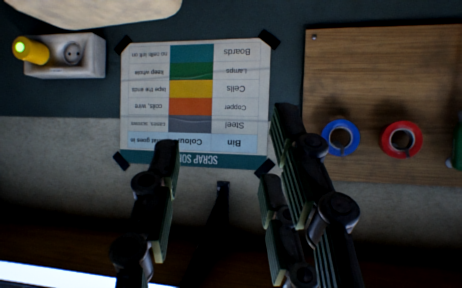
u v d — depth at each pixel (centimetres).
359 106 48.1
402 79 46.6
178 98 55.4
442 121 45.8
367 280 40.9
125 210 59.0
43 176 62.6
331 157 49.4
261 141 52.7
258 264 45.2
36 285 34.1
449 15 46.0
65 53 55.0
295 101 51.3
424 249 48.3
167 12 35.9
